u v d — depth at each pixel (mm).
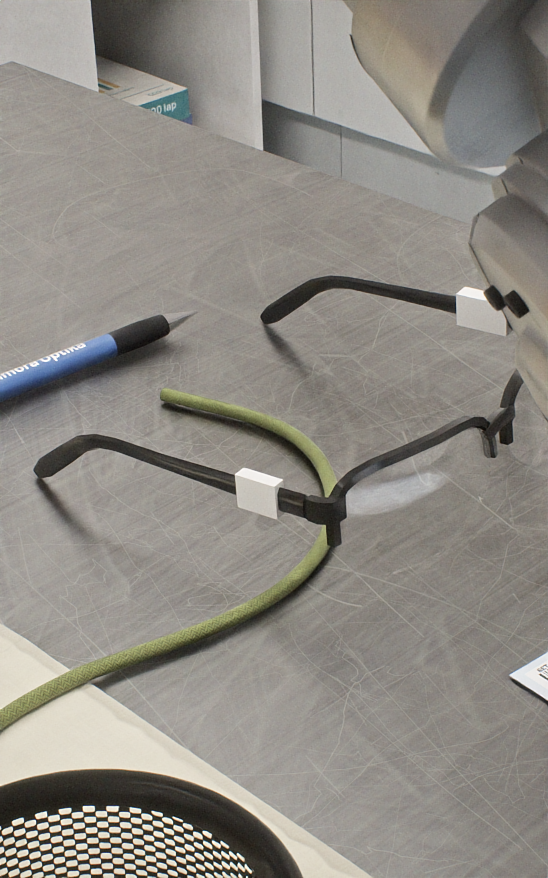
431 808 509
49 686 551
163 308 780
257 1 2979
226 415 695
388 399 706
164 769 526
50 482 663
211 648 575
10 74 1042
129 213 868
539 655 566
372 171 3036
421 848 495
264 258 819
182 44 3030
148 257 825
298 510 583
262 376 726
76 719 546
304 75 2968
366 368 728
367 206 864
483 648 570
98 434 631
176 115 2973
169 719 546
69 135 957
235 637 579
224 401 710
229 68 2967
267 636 579
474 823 503
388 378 720
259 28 3002
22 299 793
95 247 836
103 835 503
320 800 513
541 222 233
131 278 807
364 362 732
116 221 860
